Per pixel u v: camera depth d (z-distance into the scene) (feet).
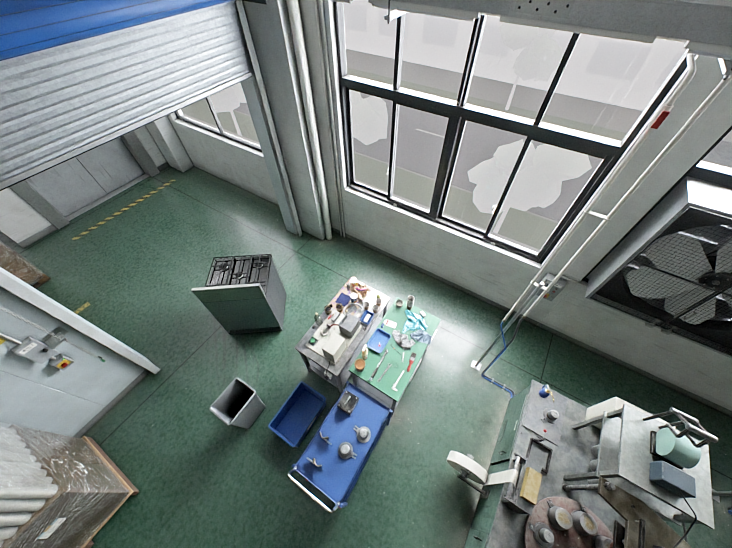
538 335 13.968
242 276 12.458
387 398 11.588
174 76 9.004
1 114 6.474
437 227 13.402
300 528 9.779
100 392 11.380
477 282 14.446
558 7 4.318
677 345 10.950
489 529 8.089
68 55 6.907
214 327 14.290
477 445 11.218
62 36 6.068
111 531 9.752
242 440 11.350
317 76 11.421
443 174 11.632
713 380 11.133
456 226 13.181
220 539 9.621
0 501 6.814
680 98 6.710
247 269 12.687
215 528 9.787
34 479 7.612
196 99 9.787
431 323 11.415
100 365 10.931
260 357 13.364
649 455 6.683
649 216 8.715
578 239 10.236
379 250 17.031
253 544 9.544
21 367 8.859
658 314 9.921
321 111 12.471
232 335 14.030
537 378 12.743
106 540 9.617
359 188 14.884
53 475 8.171
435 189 12.384
